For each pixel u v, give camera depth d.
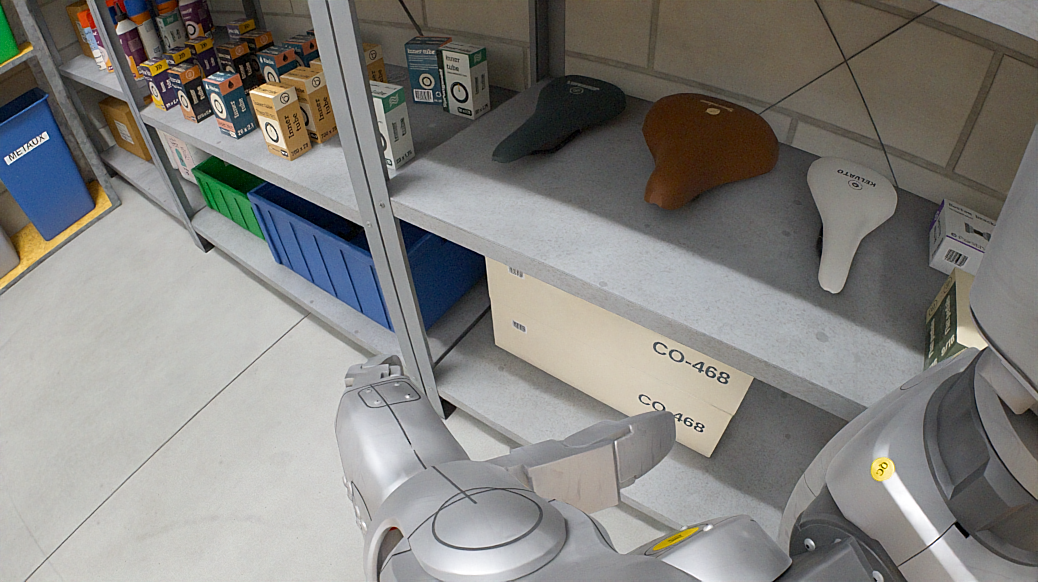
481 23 0.945
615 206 0.641
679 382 0.778
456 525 0.115
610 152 0.731
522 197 0.661
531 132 0.684
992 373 0.133
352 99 0.587
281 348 1.215
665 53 0.779
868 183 0.588
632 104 0.840
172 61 1.076
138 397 1.114
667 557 0.216
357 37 0.556
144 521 0.890
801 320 0.499
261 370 1.169
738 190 0.660
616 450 0.198
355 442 0.174
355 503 0.190
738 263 0.562
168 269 1.450
